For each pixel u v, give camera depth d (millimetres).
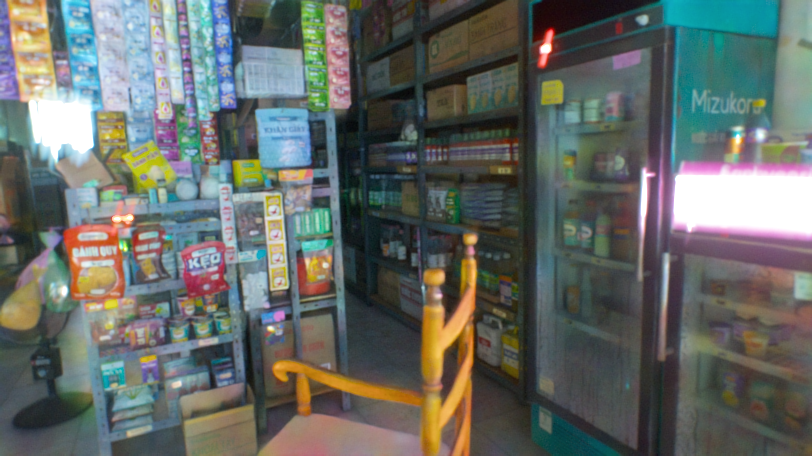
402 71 3514
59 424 2591
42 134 8695
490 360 2882
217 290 2258
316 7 2198
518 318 2565
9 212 4344
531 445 2250
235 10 3305
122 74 1886
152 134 2505
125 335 2371
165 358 3431
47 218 7368
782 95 1722
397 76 3593
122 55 1883
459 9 2773
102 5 1830
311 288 2516
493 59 2548
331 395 2800
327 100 2270
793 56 1682
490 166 2652
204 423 2106
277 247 2216
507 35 2478
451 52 2937
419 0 3216
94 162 2136
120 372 2112
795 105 1690
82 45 1813
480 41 2678
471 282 1291
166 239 2519
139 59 1902
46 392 2971
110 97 1868
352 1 3511
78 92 1821
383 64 3785
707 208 1400
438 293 895
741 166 1495
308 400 1597
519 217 2481
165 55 1951
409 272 3663
